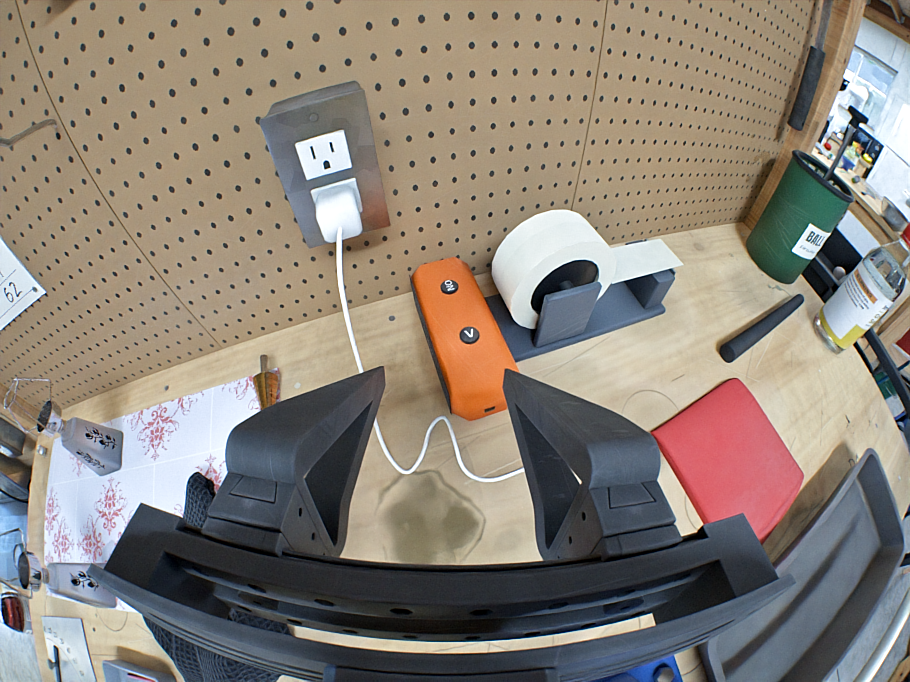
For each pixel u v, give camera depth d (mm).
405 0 164
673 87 264
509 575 54
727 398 310
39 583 102
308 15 153
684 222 463
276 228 285
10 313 172
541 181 337
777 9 160
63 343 249
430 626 62
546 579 53
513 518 273
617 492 69
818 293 457
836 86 359
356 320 401
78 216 172
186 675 152
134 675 137
